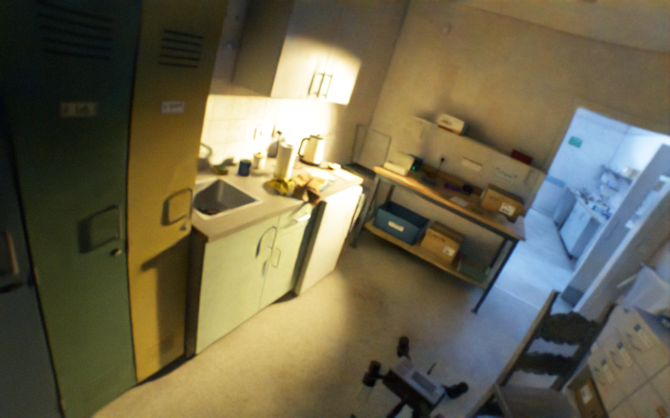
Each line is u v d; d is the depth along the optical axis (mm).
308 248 2267
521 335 2732
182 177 1146
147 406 1361
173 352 1530
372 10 2686
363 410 1704
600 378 1781
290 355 1935
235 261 1581
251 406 1544
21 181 678
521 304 3244
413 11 3212
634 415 1454
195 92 1028
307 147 2455
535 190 3008
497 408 1633
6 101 598
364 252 3364
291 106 2363
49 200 750
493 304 3105
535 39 2707
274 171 2077
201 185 1728
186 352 1667
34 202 720
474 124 3190
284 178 1959
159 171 1043
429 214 3645
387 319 2505
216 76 1507
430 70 3284
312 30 1693
